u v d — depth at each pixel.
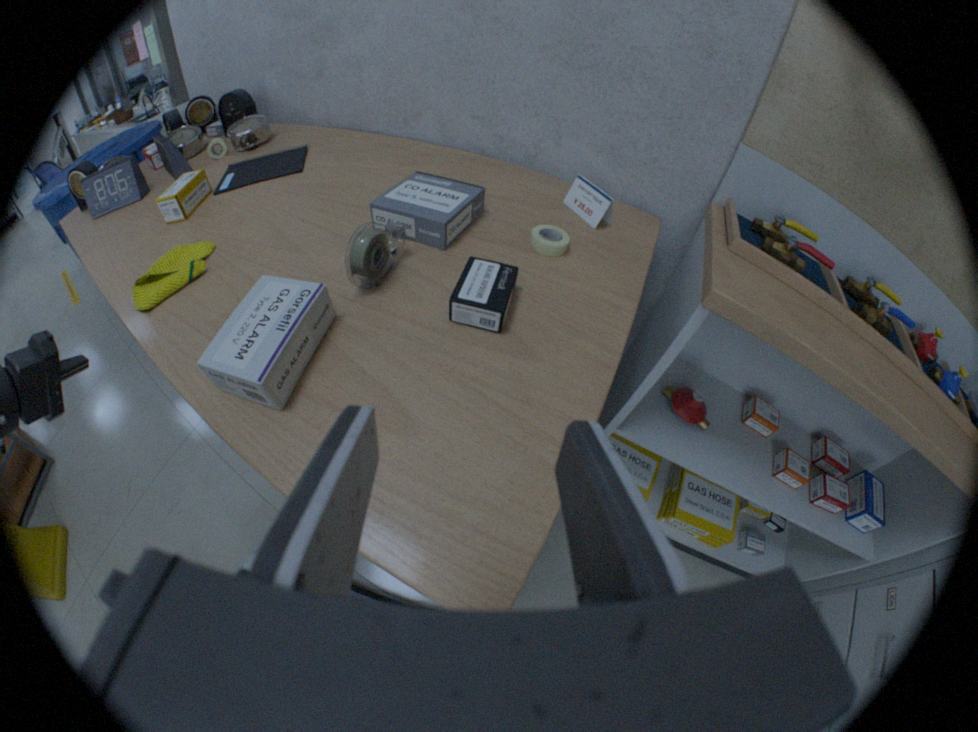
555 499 0.287
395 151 0.662
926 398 0.302
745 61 0.320
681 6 0.305
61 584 0.587
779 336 0.335
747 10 0.257
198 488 0.955
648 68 0.411
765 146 0.388
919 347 0.351
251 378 0.270
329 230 0.478
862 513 0.518
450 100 0.616
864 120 0.253
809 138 0.334
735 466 0.648
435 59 0.551
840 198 0.361
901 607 0.362
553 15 0.405
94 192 0.490
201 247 0.444
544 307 0.414
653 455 0.980
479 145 0.675
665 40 0.361
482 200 0.502
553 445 0.316
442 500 0.280
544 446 0.315
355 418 0.085
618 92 0.468
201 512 0.912
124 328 1.301
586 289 0.441
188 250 0.438
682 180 0.529
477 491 0.287
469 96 0.593
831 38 0.203
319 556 0.053
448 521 0.271
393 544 0.256
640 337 0.766
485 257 0.460
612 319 0.414
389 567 0.245
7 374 0.171
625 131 0.517
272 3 0.512
